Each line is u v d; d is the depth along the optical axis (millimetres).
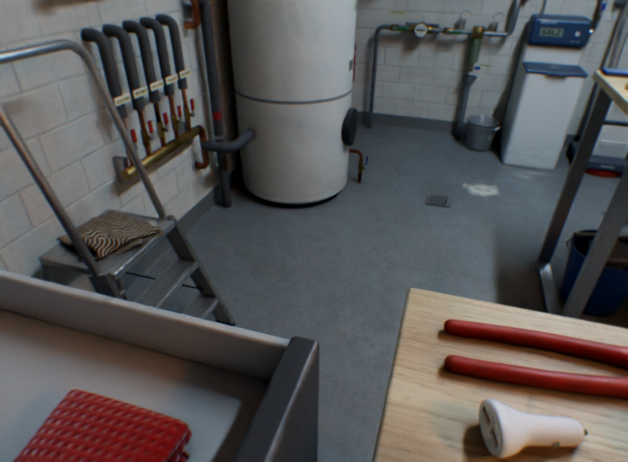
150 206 1851
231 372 379
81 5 1335
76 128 1400
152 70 1584
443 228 2256
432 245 2123
